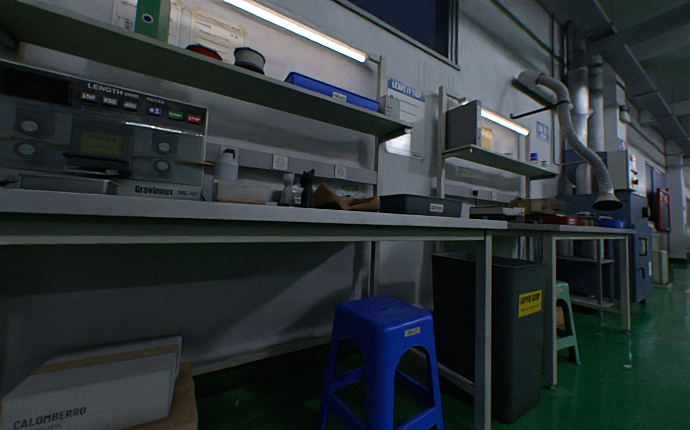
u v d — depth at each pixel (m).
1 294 0.803
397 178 1.716
